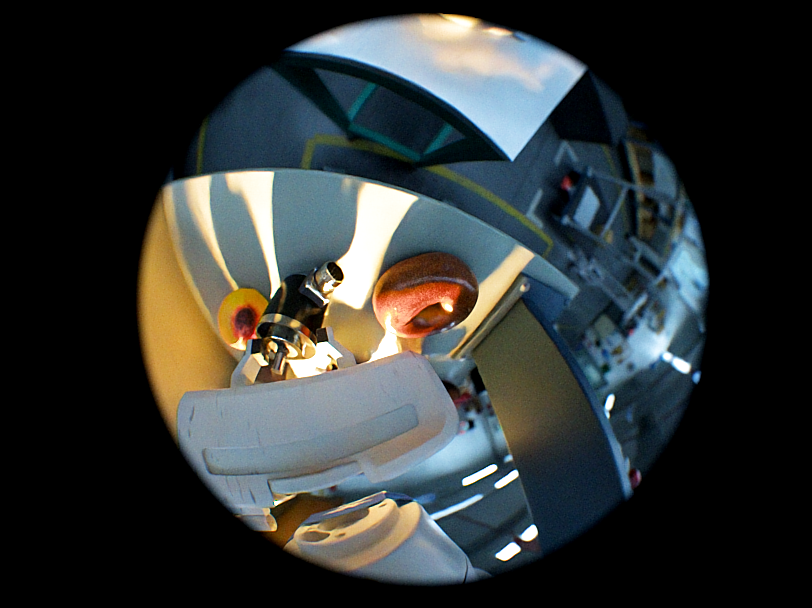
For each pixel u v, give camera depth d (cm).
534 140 56.2
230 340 9.0
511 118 10.1
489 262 17.2
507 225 98.5
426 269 12.9
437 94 8.2
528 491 9.3
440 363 32.3
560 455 9.0
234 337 9.5
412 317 15.6
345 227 11.7
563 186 67.1
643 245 119.0
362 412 7.6
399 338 21.7
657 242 82.8
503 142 12.6
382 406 8.3
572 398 10.9
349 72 5.5
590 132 28.5
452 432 7.4
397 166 64.4
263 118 22.0
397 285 13.0
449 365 34.1
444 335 25.1
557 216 89.2
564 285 24.1
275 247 10.7
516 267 18.5
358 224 11.8
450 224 13.5
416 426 8.1
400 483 288.0
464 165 68.5
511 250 16.6
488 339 25.1
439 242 14.5
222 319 8.6
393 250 14.1
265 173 6.4
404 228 13.0
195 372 7.5
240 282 11.2
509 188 79.9
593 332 362.5
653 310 170.3
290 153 43.2
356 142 51.0
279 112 24.4
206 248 7.0
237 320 9.8
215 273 9.1
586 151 54.0
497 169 71.0
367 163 60.0
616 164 53.4
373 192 10.4
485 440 470.2
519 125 10.7
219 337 14.7
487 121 10.7
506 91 7.3
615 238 126.0
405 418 8.3
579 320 288.3
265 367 19.5
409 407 9.0
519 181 76.7
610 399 239.1
